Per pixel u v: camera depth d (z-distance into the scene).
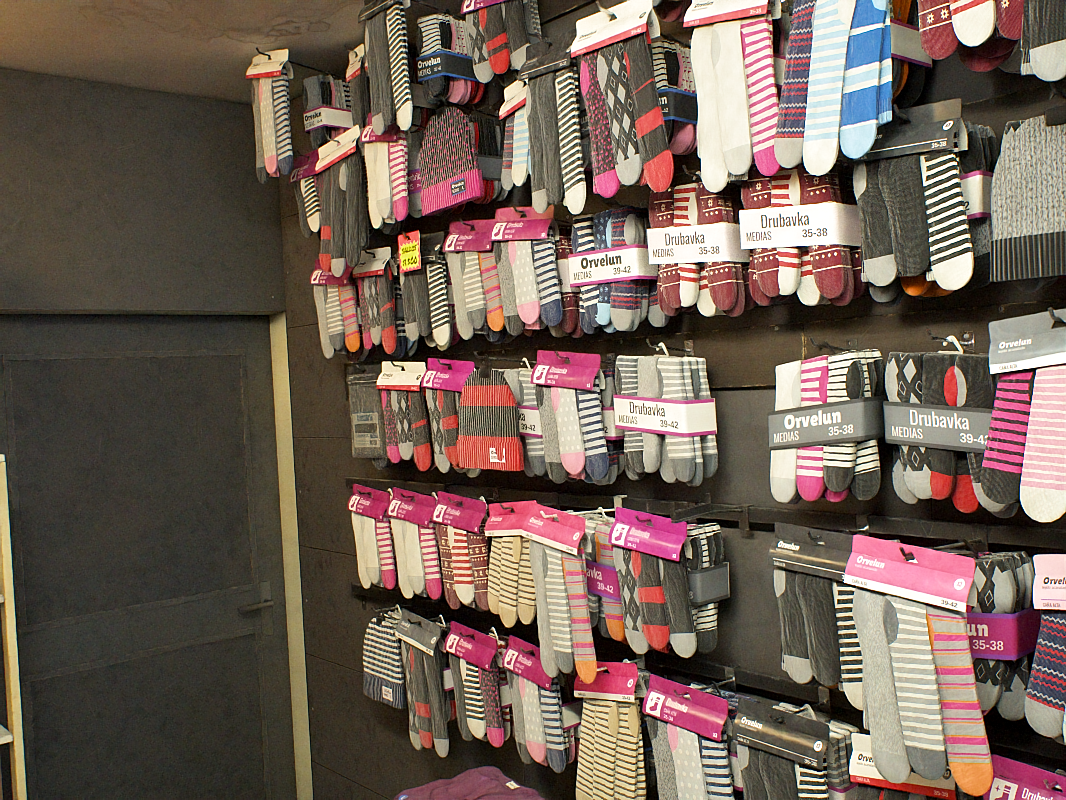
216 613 3.462
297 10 2.611
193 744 3.400
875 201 1.653
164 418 3.355
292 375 3.497
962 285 1.540
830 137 1.618
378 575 2.846
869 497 1.731
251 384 3.561
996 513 1.598
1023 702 1.560
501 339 2.501
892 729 1.557
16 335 3.065
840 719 1.937
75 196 3.054
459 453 2.444
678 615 1.996
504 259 2.350
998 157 1.622
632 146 1.897
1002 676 1.571
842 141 1.611
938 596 1.484
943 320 1.726
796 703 2.010
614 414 2.183
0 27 2.621
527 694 2.372
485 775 2.462
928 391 1.644
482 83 2.586
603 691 2.184
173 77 3.104
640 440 2.082
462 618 2.776
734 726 1.888
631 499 2.272
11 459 3.045
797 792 1.800
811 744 1.777
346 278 2.920
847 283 1.735
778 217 1.798
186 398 3.405
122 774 3.245
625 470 2.262
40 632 3.094
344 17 2.677
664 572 2.017
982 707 1.586
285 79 2.859
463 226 2.525
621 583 2.108
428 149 2.488
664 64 1.977
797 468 1.802
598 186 1.969
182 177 3.271
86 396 3.194
